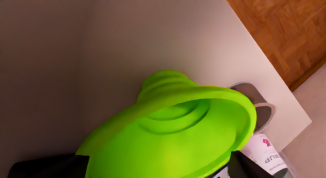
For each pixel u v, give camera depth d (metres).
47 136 0.174
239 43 0.246
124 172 0.159
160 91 0.170
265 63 0.301
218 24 0.213
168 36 0.188
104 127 0.110
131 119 0.115
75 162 0.061
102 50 0.162
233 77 0.276
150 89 0.178
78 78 0.163
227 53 0.244
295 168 1.623
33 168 0.174
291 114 0.476
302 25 1.574
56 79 0.154
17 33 0.128
